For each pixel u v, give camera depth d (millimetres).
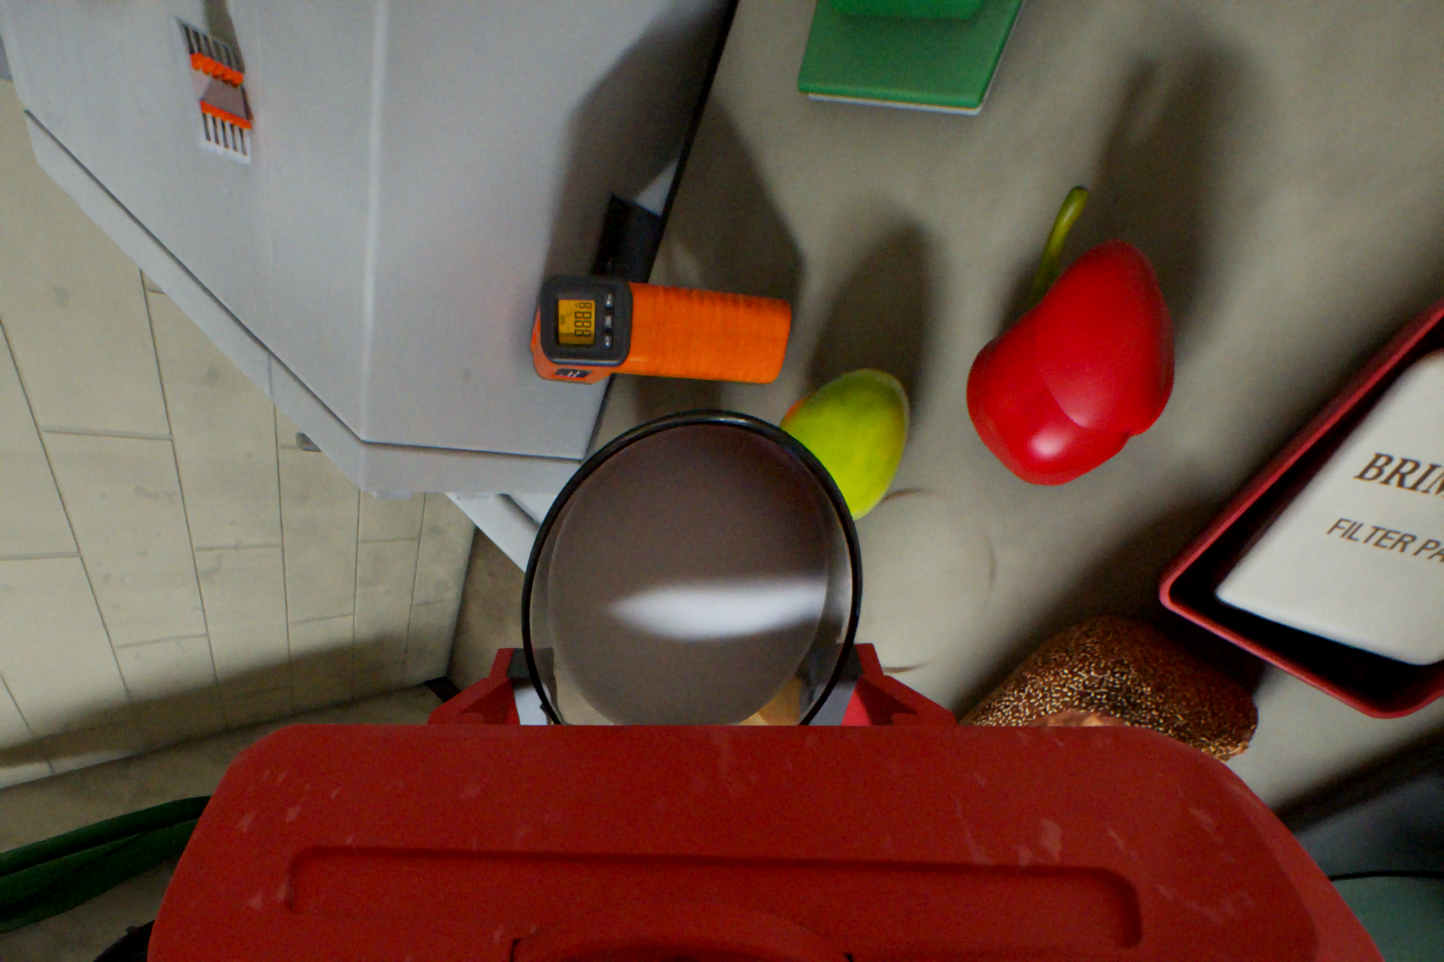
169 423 1011
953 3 245
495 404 423
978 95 264
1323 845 298
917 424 343
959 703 398
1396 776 277
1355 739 296
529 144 320
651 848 97
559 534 134
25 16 381
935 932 87
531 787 107
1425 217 223
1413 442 213
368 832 104
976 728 109
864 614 408
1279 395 262
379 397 363
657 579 140
